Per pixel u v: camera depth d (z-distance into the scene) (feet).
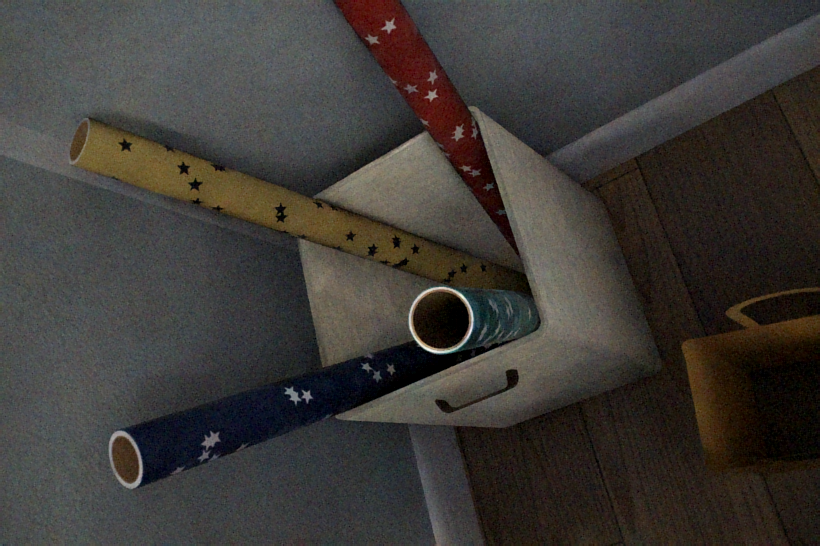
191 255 2.917
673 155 3.500
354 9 2.125
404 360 2.881
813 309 3.076
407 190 3.129
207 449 2.234
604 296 3.032
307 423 2.547
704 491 3.152
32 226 2.414
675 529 3.181
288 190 2.895
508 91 2.991
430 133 2.628
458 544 3.446
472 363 2.531
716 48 3.057
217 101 2.652
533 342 2.496
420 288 3.617
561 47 2.825
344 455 3.150
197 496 2.495
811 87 3.247
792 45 3.094
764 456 3.033
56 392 2.250
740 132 3.364
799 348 2.792
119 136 2.488
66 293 2.413
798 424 3.023
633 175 3.580
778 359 2.970
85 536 2.143
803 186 3.186
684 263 3.378
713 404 2.615
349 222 3.027
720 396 2.713
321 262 3.080
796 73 3.270
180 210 2.969
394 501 3.286
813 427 2.994
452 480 3.612
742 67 3.157
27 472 2.087
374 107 2.885
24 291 2.300
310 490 2.913
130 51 2.357
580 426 3.475
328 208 2.982
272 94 2.686
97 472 2.250
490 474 3.656
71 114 2.542
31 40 2.231
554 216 2.925
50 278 2.389
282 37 2.453
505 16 2.607
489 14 2.580
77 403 2.289
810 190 3.169
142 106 2.587
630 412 3.371
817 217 3.135
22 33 2.202
